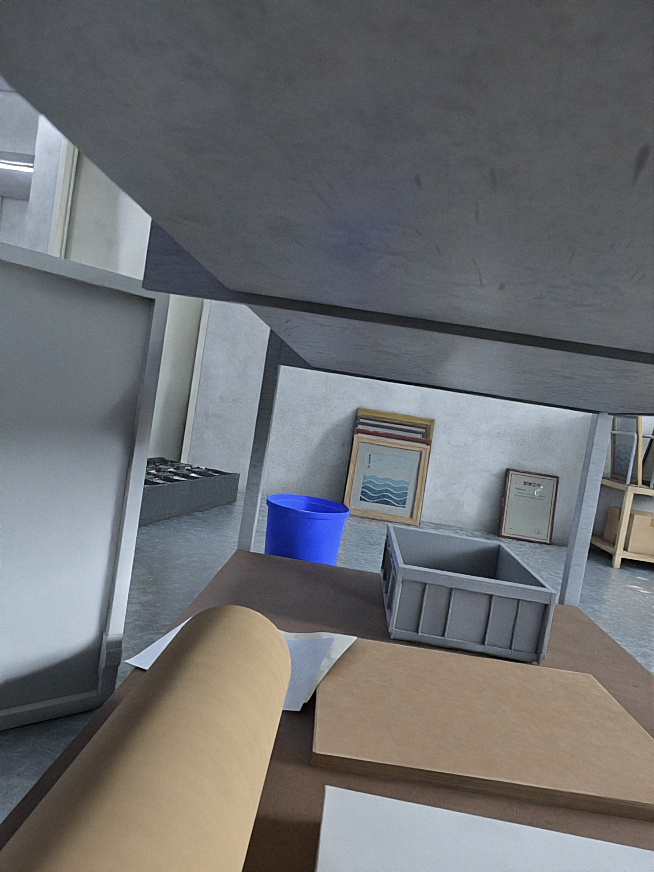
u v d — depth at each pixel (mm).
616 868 522
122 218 3461
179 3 139
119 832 336
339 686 828
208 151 224
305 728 745
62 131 227
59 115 213
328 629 1085
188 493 2558
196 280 547
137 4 142
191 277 547
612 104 152
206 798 397
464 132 179
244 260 401
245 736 491
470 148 189
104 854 319
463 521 3343
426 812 557
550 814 651
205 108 190
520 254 291
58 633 953
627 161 181
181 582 1690
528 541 3217
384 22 134
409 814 550
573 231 248
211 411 3389
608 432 1473
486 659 1009
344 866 476
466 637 1078
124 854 323
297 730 738
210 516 2605
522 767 698
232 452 3394
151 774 389
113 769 391
